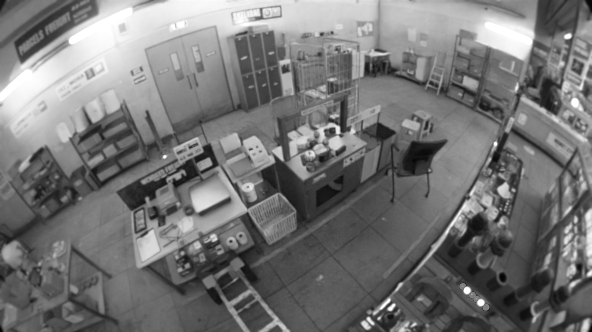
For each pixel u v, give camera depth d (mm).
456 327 459
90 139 2885
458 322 449
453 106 4640
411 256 2053
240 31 4101
